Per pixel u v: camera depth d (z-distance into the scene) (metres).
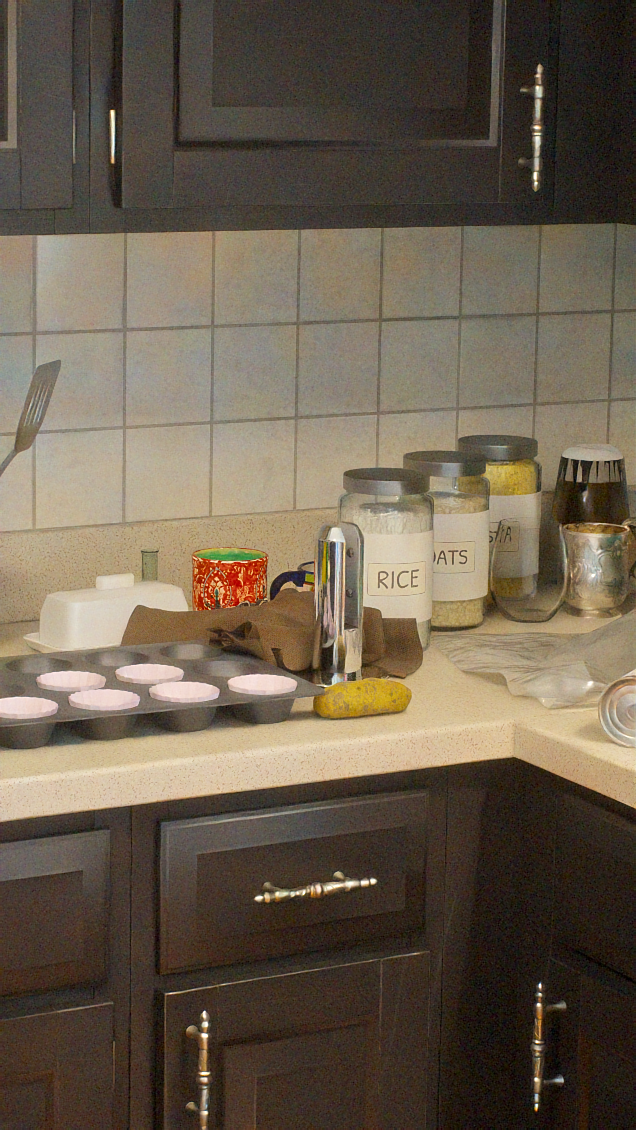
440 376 3.409
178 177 2.837
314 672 2.890
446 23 2.958
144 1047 2.673
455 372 3.418
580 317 3.492
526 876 2.843
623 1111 2.686
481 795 2.811
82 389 3.183
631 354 3.539
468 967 2.840
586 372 3.510
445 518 3.140
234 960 2.693
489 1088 2.879
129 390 3.212
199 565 3.113
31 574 3.173
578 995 2.735
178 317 3.226
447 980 2.830
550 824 2.797
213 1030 2.684
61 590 3.041
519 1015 2.874
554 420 3.500
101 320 3.180
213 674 2.856
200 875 2.647
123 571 3.228
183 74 2.829
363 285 3.335
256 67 2.860
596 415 3.529
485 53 2.993
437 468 3.136
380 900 2.750
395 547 3.010
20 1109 2.603
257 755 2.639
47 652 3.008
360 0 2.904
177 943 2.654
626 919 2.654
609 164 3.108
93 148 2.809
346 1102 2.777
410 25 2.937
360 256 3.327
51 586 3.187
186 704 2.675
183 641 2.947
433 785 2.781
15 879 2.554
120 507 3.232
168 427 3.244
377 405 3.374
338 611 2.863
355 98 2.921
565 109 3.068
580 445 3.408
